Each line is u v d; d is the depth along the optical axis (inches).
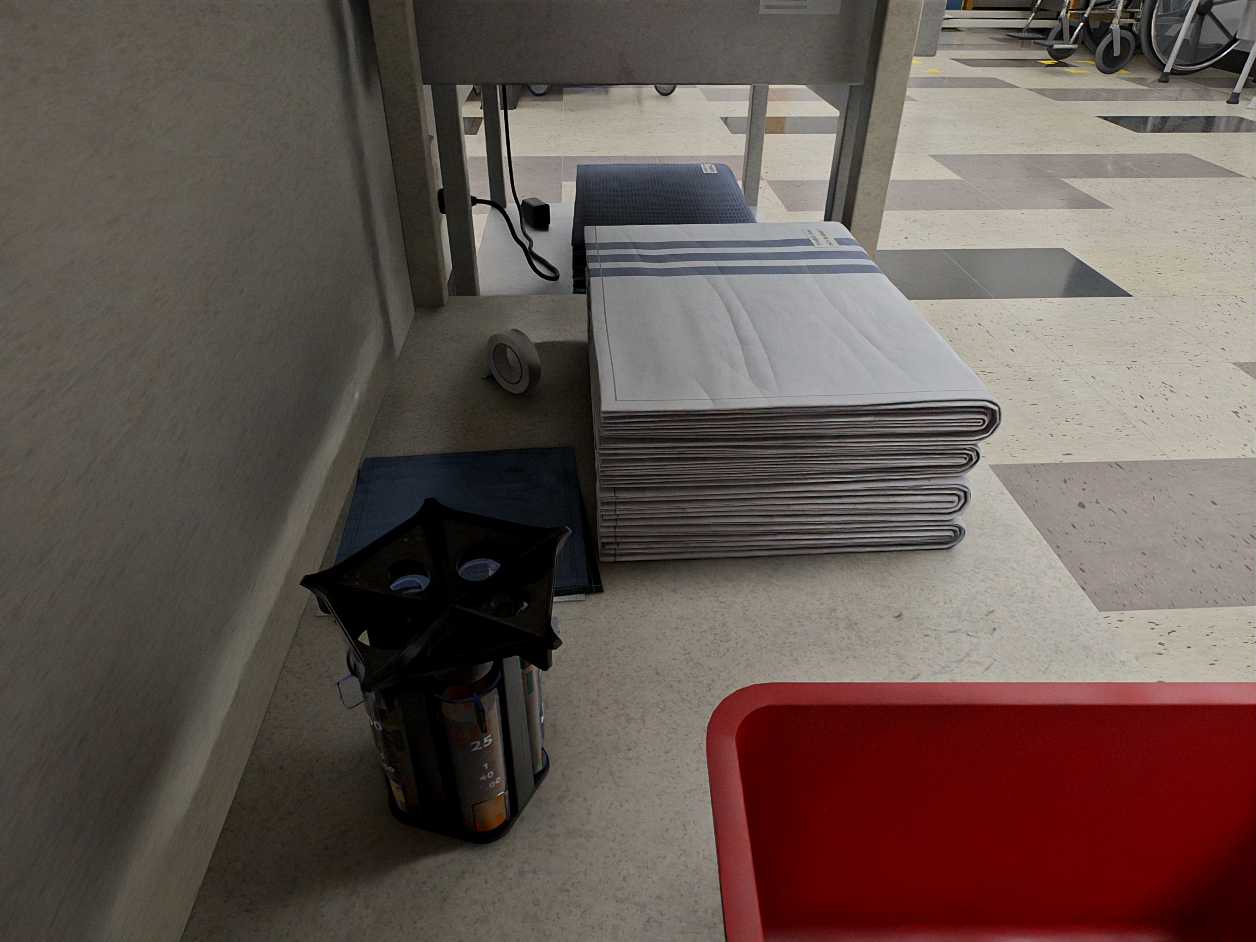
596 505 25.74
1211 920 14.87
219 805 20.39
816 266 29.17
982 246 77.91
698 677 20.12
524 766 16.55
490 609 15.16
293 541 26.09
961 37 208.23
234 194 22.27
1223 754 12.74
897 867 14.11
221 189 21.46
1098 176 99.16
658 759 18.17
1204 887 14.49
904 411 21.53
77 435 15.04
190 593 19.19
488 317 37.62
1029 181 96.98
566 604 22.18
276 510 24.71
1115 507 43.83
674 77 36.52
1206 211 87.88
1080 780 13.01
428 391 31.83
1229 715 12.30
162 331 18.22
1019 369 56.98
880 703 12.14
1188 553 40.73
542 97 136.66
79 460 15.08
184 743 18.71
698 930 15.14
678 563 23.62
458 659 13.28
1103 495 44.72
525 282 49.49
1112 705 12.18
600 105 131.63
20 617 13.39
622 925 15.20
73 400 14.95
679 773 17.88
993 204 89.18
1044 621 21.84
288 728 18.75
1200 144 113.60
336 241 31.66
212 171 20.95
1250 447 48.92
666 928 15.16
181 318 19.11
